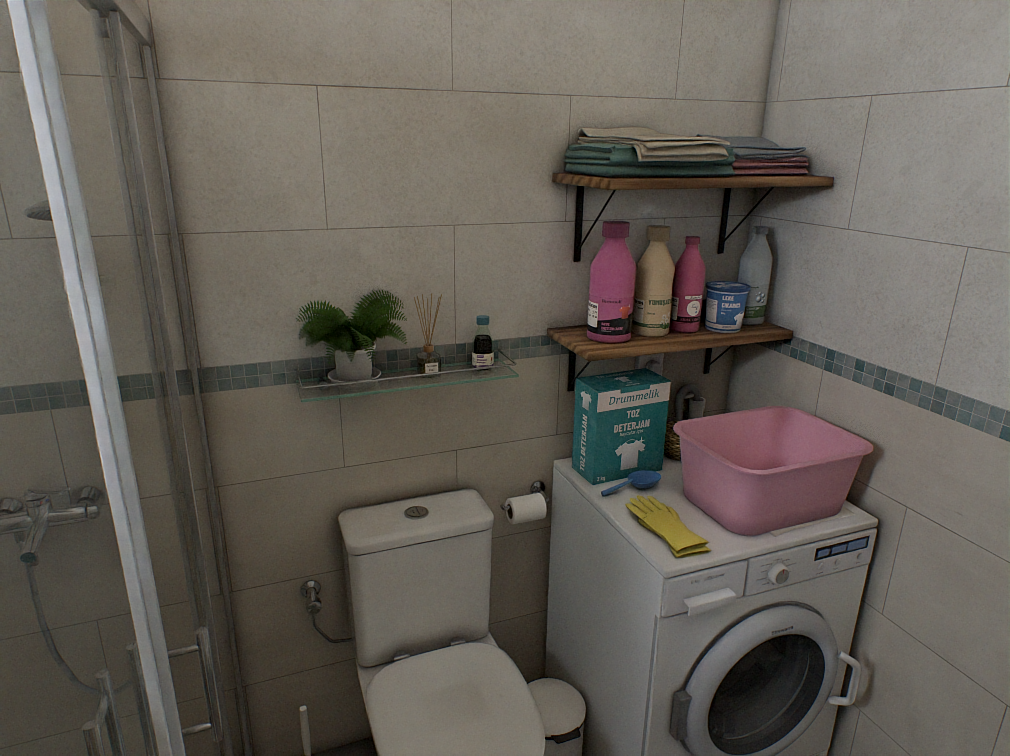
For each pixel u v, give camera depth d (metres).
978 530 1.427
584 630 1.827
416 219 1.603
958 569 1.478
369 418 1.716
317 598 1.741
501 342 1.784
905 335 1.534
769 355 1.940
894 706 1.673
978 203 1.355
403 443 1.772
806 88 1.719
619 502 1.679
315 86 1.438
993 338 1.356
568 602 1.907
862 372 1.652
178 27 1.321
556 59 1.606
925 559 1.549
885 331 1.581
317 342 1.556
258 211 1.473
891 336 1.567
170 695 0.825
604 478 1.771
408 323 1.675
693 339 1.731
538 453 1.937
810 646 1.642
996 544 1.395
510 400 1.849
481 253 1.688
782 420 1.808
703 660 1.532
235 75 1.380
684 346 1.706
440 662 1.693
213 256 1.469
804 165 1.683
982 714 1.464
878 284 1.585
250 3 1.351
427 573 1.705
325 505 1.746
